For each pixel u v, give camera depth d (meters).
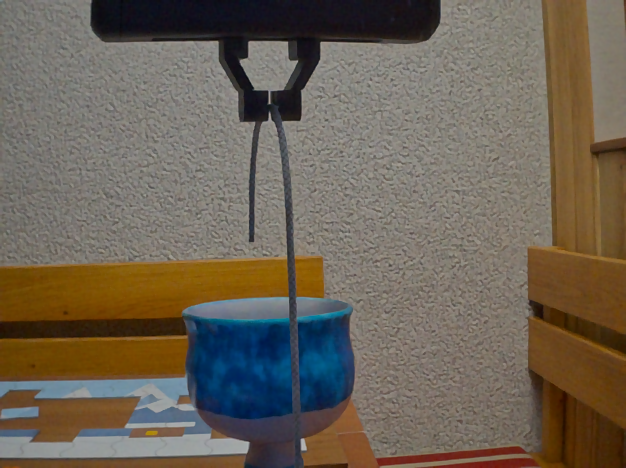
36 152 1.330
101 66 1.332
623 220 1.082
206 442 0.615
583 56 1.197
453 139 1.375
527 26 1.376
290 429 0.412
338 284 1.371
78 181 1.337
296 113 0.422
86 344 1.297
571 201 1.287
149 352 1.304
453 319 1.386
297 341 0.392
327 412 0.420
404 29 0.423
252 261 1.310
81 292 1.294
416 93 1.368
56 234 1.338
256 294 1.312
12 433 0.634
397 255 1.376
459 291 1.385
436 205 1.377
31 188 1.332
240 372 0.405
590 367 1.097
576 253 1.161
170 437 0.630
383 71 1.363
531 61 1.379
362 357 1.378
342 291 1.372
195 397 0.426
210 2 0.390
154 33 0.385
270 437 0.415
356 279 1.373
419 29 0.425
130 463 0.568
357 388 1.380
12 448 0.592
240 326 0.403
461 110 1.374
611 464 1.123
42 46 1.324
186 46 1.340
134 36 0.384
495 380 1.395
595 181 1.180
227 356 0.409
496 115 1.378
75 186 1.337
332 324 0.421
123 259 1.347
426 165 1.373
